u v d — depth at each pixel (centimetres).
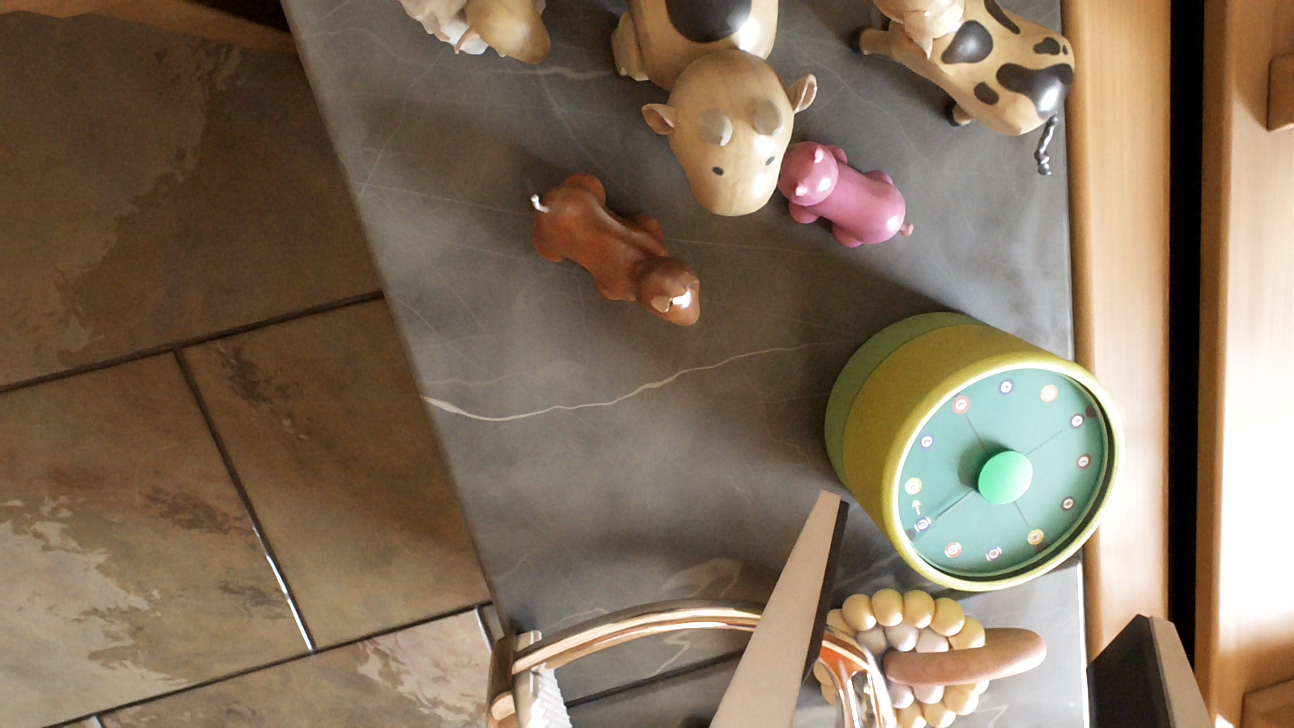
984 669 30.2
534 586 32.5
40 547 81.0
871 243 27.8
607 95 27.0
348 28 25.1
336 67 25.4
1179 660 12.2
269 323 78.0
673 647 34.5
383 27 25.2
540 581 32.4
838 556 12.6
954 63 23.0
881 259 30.4
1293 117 28.6
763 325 30.5
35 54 67.6
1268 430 34.3
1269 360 33.2
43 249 72.4
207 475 81.5
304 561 86.1
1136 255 32.2
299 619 88.5
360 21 25.1
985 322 32.0
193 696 89.1
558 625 33.2
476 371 29.3
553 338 29.3
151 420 78.9
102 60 68.5
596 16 26.1
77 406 77.3
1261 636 38.2
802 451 32.5
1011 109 23.6
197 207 73.4
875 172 27.9
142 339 76.3
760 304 30.2
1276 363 33.3
